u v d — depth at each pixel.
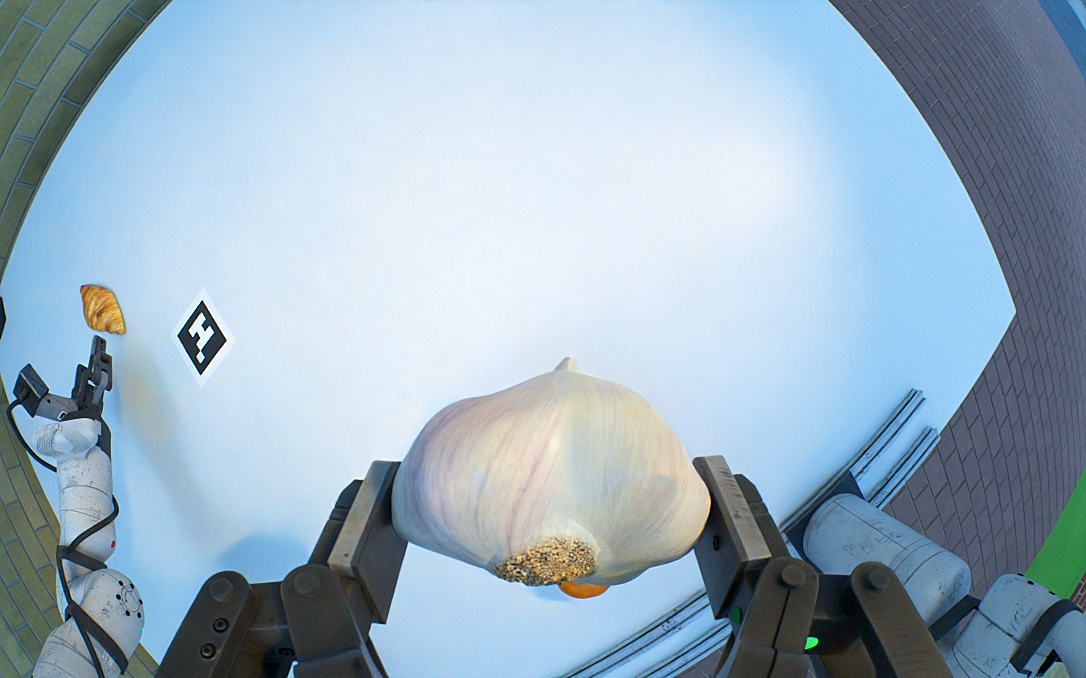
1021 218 1.207
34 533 0.599
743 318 0.439
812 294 0.437
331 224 0.432
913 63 1.167
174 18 0.404
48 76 0.318
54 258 0.429
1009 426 1.272
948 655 0.175
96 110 0.412
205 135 0.422
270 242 0.433
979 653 0.145
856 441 0.449
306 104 0.422
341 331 0.439
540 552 0.083
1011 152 1.184
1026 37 1.106
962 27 1.138
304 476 0.450
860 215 0.431
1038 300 1.233
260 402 0.444
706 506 0.089
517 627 0.462
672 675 0.447
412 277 0.436
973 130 1.183
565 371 0.105
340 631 0.061
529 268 0.436
